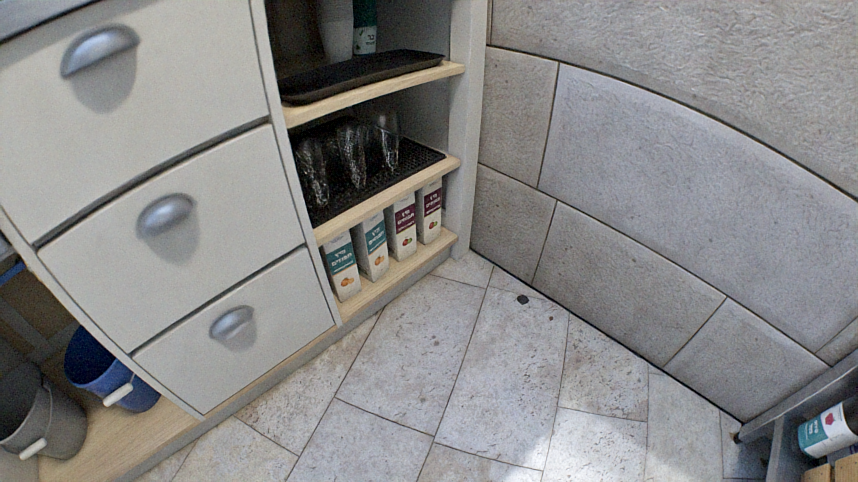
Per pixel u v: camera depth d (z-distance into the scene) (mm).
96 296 324
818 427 280
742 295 485
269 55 384
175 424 542
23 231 213
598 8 472
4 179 178
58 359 592
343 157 862
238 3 313
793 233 357
